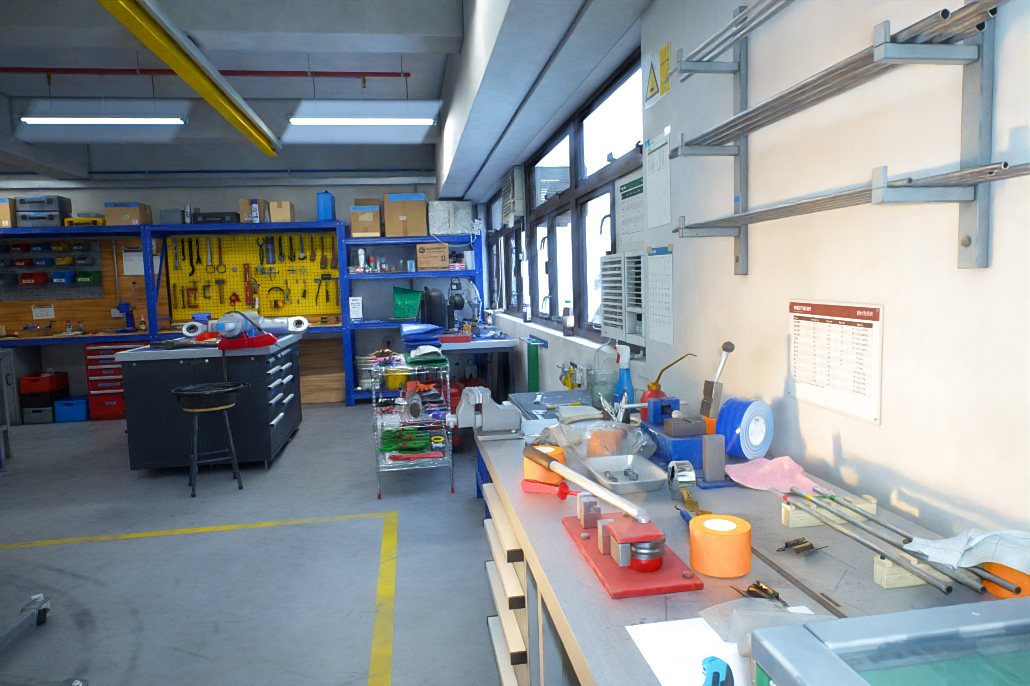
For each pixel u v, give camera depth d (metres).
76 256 7.360
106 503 4.270
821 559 1.005
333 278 7.765
